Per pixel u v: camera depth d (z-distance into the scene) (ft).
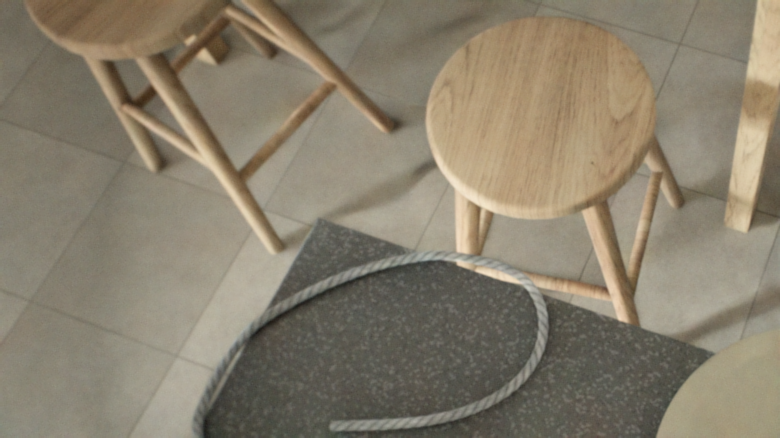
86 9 3.644
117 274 4.826
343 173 5.020
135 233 4.919
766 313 4.604
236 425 1.366
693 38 5.291
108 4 3.653
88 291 4.794
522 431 1.346
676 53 5.254
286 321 1.429
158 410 4.522
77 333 4.702
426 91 5.214
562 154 3.304
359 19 5.435
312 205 4.948
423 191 4.957
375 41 5.367
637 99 3.378
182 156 5.101
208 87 5.280
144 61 3.714
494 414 1.358
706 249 4.757
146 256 4.862
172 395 4.550
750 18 5.332
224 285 4.778
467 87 3.431
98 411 4.532
